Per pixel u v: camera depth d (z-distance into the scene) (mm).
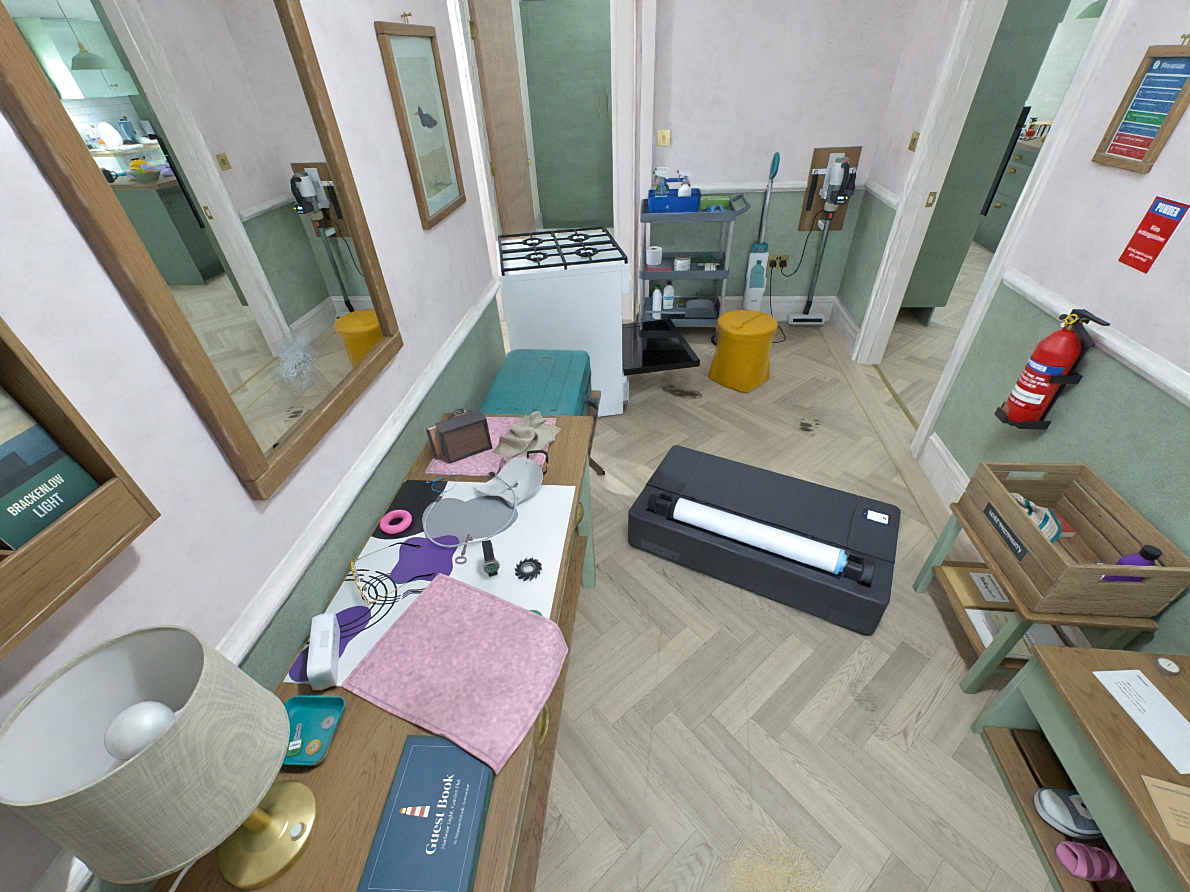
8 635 509
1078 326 1595
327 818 786
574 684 1759
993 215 4927
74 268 610
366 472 1197
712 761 1554
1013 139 3098
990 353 2110
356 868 737
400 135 1355
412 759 828
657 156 3430
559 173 6030
